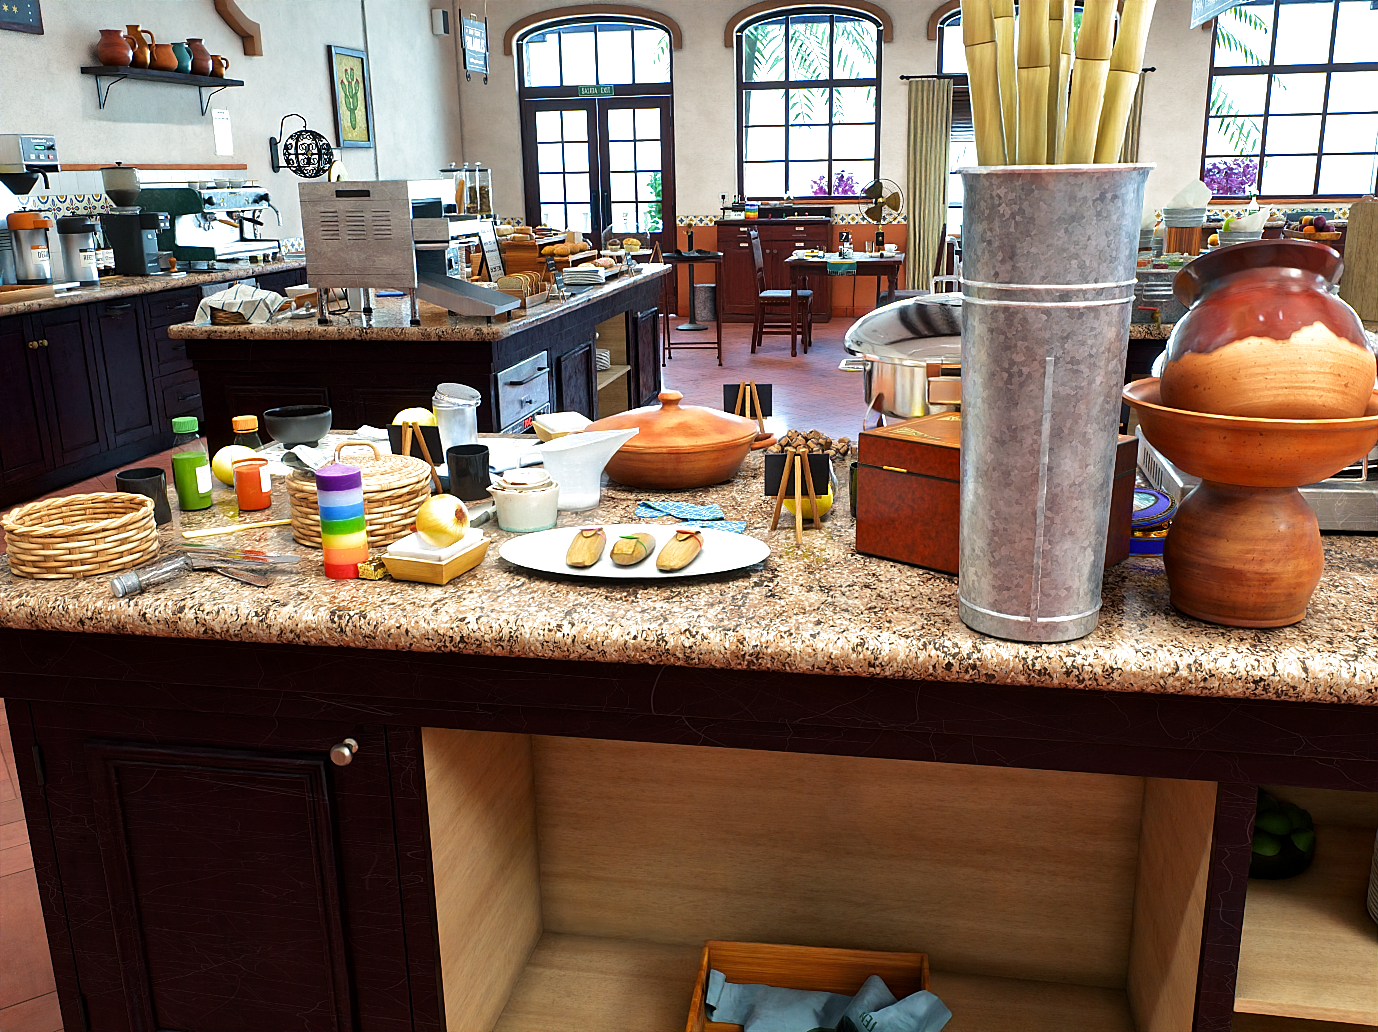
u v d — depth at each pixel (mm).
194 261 8039
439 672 1579
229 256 7442
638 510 1969
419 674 1585
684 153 12129
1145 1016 1875
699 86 11933
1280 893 1735
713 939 2021
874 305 12177
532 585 1629
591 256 6550
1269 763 1421
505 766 2003
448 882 1775
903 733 1496
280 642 1566
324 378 4586
